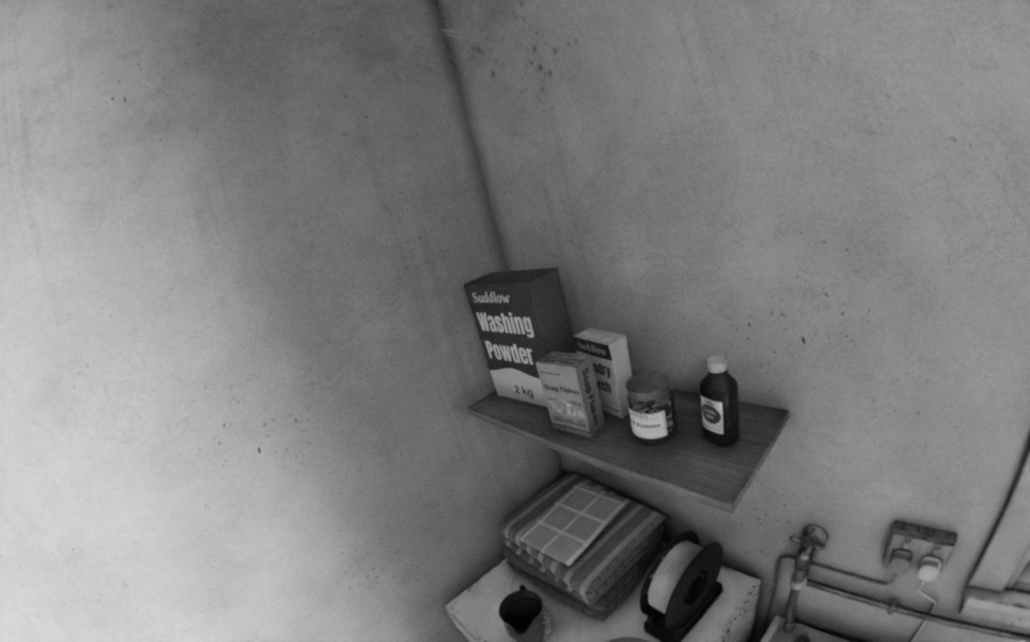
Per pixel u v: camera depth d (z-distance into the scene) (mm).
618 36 583
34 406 395
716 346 701
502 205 966
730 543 843
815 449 615
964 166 312
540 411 868
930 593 479
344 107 739
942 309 393
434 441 952
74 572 417
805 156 469
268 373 701
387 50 776
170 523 569
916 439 467
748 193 554
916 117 336
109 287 492
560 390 739
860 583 602
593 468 1122
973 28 228
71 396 448
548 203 859
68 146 399
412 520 925
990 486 375
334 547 798
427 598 961
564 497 1015
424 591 954
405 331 885
